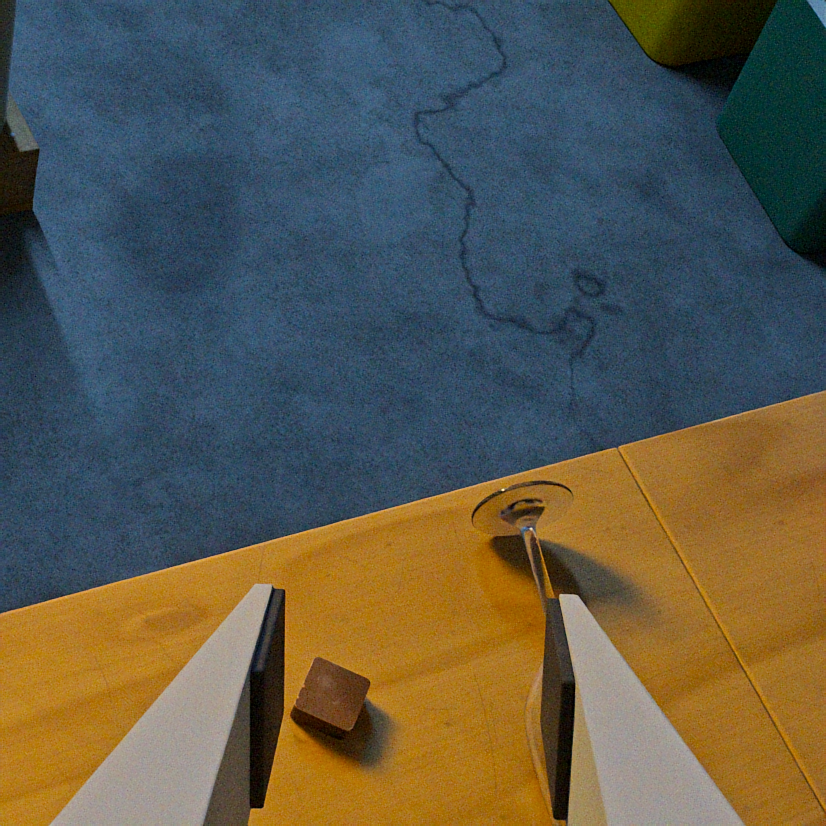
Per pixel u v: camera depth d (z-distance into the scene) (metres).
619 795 0.189
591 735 0.204
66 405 1.915
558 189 2.342
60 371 1.939
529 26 2.526
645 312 2.252
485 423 2.068
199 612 0.831
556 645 0.236
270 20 2.376
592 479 0.947
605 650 0.232
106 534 1.834
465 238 2.238
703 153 2.470
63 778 0.764
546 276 2.239
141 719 0.205
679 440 0.982
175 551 1.845
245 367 2.015
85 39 2.254
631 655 0.887
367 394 2.043
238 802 0.215
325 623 0.847
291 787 0.792
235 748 0.209
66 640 0.803
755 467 0.986
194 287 2.064
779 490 0.981
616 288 2.263
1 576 1.771
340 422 2.008
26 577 1.778
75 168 2.120
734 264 2.353
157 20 2.313
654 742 0.203
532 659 0.869
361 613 0.856
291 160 2.232
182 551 1.848
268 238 2.142
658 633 0.900
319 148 2.259
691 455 0.978
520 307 2.195
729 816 0.184
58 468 1.865
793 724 0.890
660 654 0.892
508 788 0.823
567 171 2.368
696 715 0.877
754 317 2.304
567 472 0.945
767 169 2.404
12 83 2.173
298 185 2.209
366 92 2.346
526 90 2.442
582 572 0.909
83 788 0.186
